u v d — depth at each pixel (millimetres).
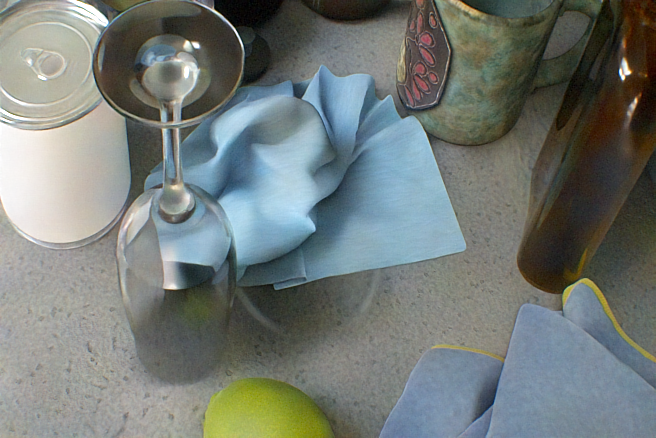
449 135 618
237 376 538
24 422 510
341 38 668
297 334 555
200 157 605
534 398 513
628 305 588
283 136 564
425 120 619
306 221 574
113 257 566
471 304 577
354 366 549
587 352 536
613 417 517
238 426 462
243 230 556
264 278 565
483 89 580
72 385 524
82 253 565
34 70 490
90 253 565
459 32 551
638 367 548
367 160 617
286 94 624
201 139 611
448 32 557
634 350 558
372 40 671
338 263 578
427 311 571
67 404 518
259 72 634
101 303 550
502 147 637
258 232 554
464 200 613
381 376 547
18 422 510
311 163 557
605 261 602
